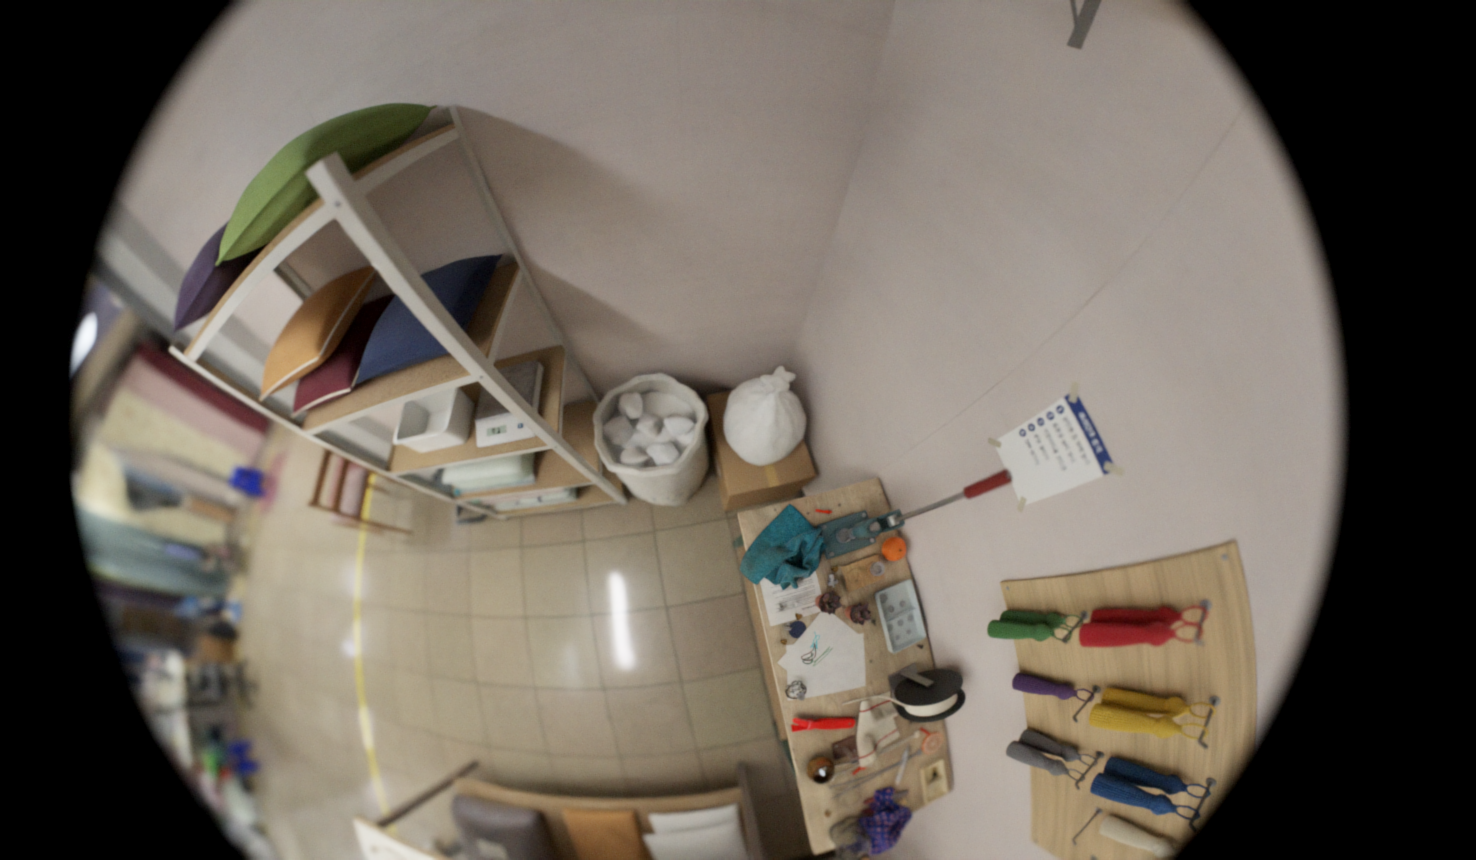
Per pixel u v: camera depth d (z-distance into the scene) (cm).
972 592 51.0
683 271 93.1
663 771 96.3
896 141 46.8
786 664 64.4
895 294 67.8
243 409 143.0
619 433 125.2
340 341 45.2
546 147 48.6
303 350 32.4
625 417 128.6
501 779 80.8
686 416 135.5
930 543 67.4
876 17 26.4
